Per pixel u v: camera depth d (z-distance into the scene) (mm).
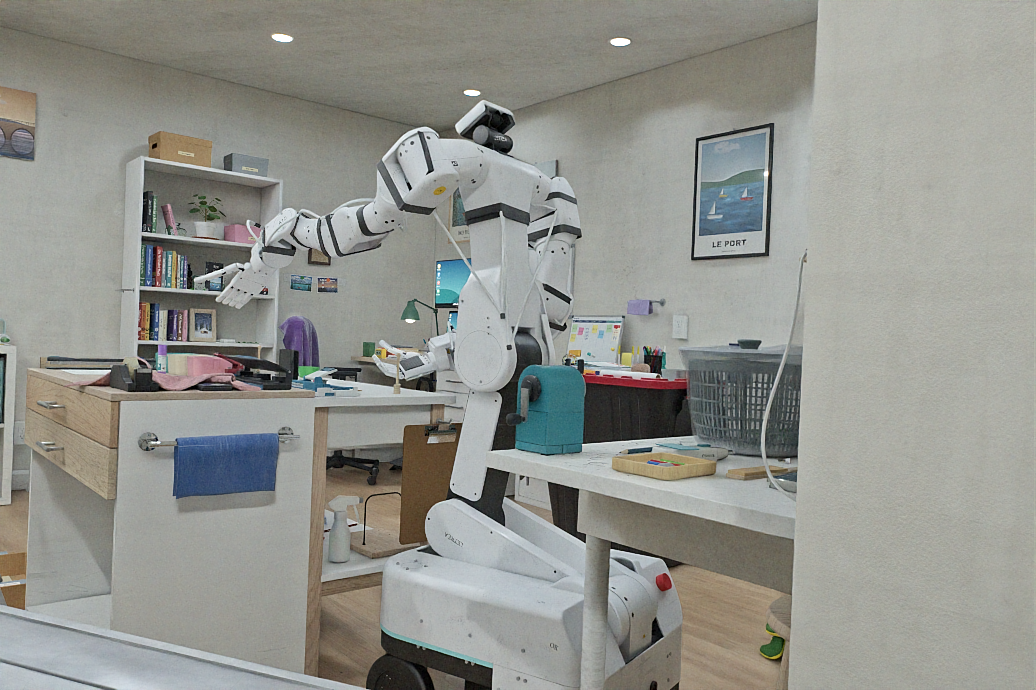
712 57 4074
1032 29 507
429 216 5879
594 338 4521
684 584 3042
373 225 1876
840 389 597
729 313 3956
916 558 552
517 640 1597
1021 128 510
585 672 1210
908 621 555
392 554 2186
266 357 4907
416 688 1752
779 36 3786
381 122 5595
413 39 4081
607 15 3682
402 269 5744
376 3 3655
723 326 3981
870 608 576
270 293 4887
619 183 4537
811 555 611
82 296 4422
